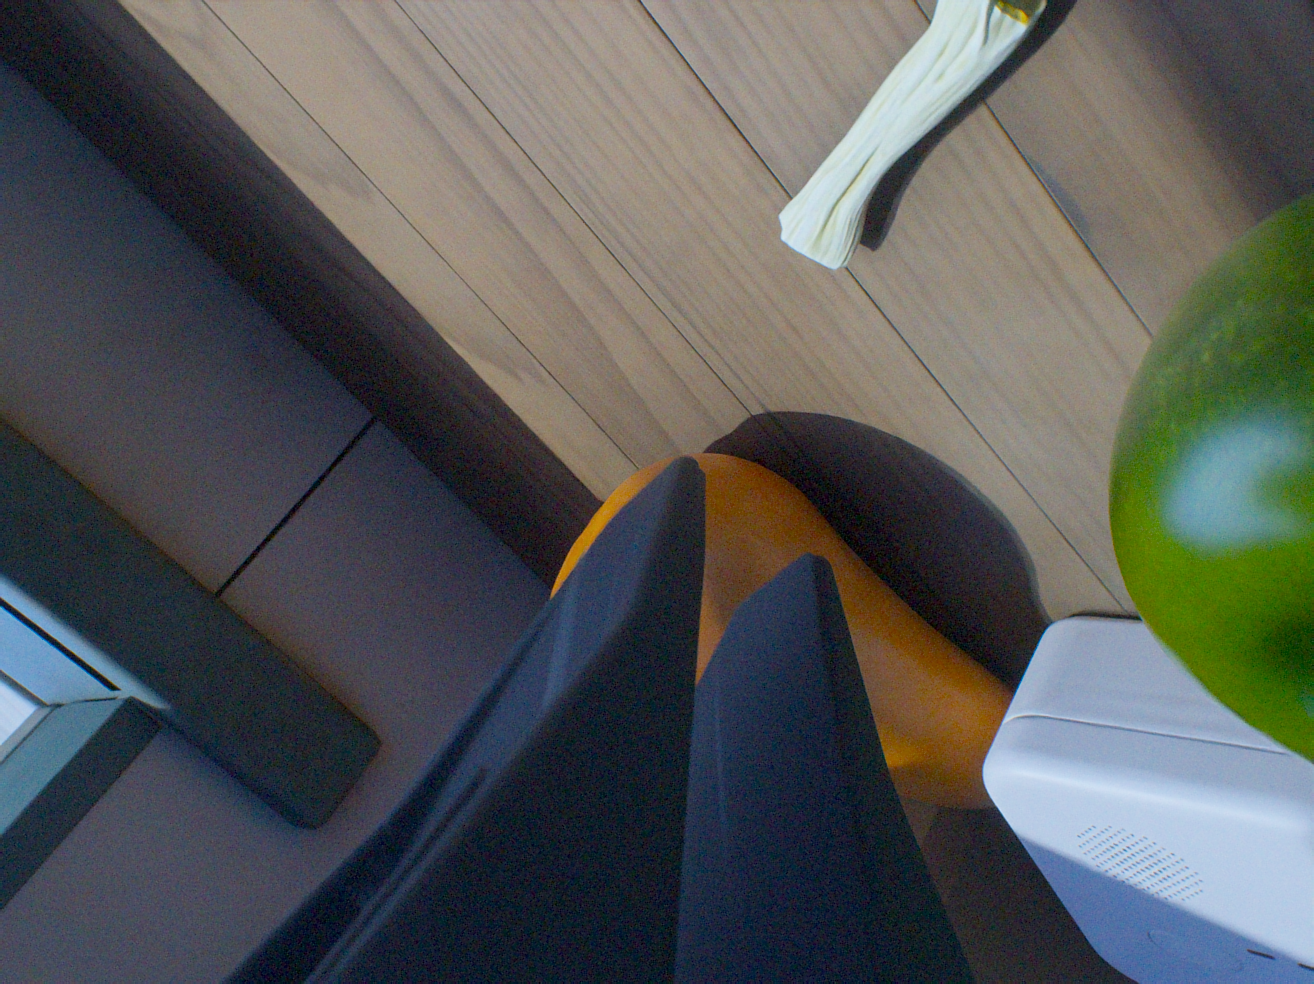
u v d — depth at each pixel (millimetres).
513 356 320
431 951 72
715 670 139
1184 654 161
